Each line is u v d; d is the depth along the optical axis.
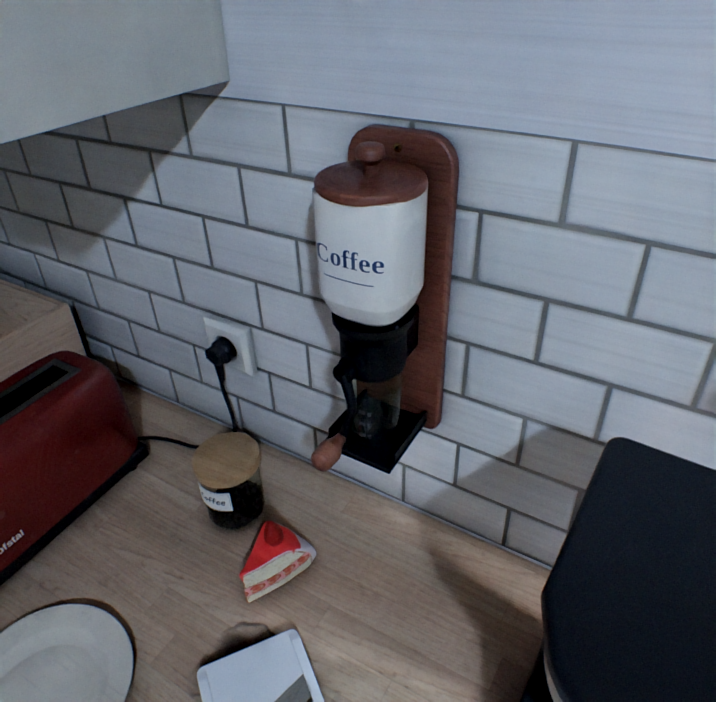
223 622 0.692
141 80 0.522
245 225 0.719
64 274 1.006
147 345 0.981
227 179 0.693
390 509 0.828
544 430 0.639
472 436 0.699
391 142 0.539
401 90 0.529
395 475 0.814
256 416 0.920
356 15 0.514
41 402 0.748
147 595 0.722
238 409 0.940
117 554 0.772
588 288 0.530
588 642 0.333
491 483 0.724
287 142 0.623
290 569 0.723
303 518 0.817
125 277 0.911
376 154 0.486
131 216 0.826
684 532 0.395
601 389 0.577
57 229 0.945
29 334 0.927
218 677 0.611
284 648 0.637
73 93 0.469
